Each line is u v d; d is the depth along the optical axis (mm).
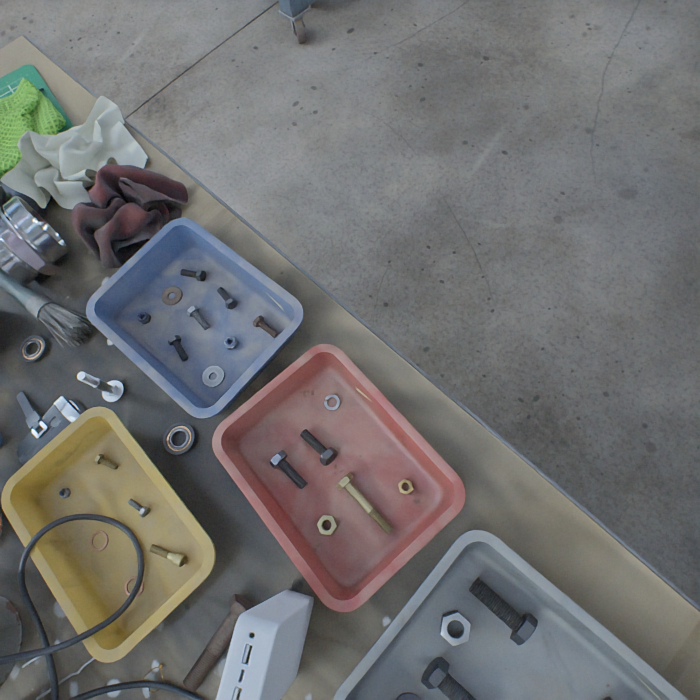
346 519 483
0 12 2224
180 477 520
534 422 1334
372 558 469
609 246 1487
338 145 1738
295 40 1948
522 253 1512
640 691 408
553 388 1360
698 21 1748
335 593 439
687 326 1376
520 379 1379
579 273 1468
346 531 480
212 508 505
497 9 1889
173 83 1942
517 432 1330
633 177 1561
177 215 639
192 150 1806
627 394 1332
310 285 583
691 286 1415
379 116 1762
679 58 1706
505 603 432
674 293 1414
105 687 440
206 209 638
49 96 747
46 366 585
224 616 469
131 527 505
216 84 1911
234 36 1999
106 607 476
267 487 500
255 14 2033
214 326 574
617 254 1476
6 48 802
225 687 318
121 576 489
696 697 410
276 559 482
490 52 1812
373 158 1701
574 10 1843
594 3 1843
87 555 500
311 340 558
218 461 521
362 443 507
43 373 582
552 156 1621
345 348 550
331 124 1774
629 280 1443
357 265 1564
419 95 1775
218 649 445
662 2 1800
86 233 592
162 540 497
